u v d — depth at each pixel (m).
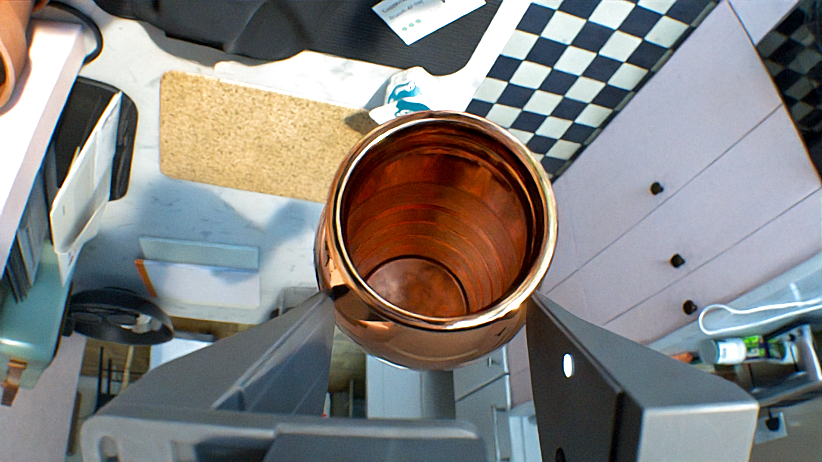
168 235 0.826
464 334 0.149
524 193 0.144
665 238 1.583
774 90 1.247
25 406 1.140
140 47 0.501
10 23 0.318
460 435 0.074
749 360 1.427
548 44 1.673
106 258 0.887
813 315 1.351
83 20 0.457
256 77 0.550
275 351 0.105
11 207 0.378
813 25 1.054
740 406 0.078
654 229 1.635
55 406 1.373
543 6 1.545
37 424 1.226
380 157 0.146
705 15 1.561
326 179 0.710
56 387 1.378
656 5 1.534
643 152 1.729
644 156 1.722
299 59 0.532
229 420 0.075
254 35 0.485
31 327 0.728
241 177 0.697
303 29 0.484
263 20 0.479
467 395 2.775
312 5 0.467
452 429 0.074
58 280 0.784
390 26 0.496
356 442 0.073
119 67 0.521
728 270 1.335
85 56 0.501
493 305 0.127
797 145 1.170
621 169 1.831
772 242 1.213
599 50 1.696
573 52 1.703
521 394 2.254
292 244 0.865
